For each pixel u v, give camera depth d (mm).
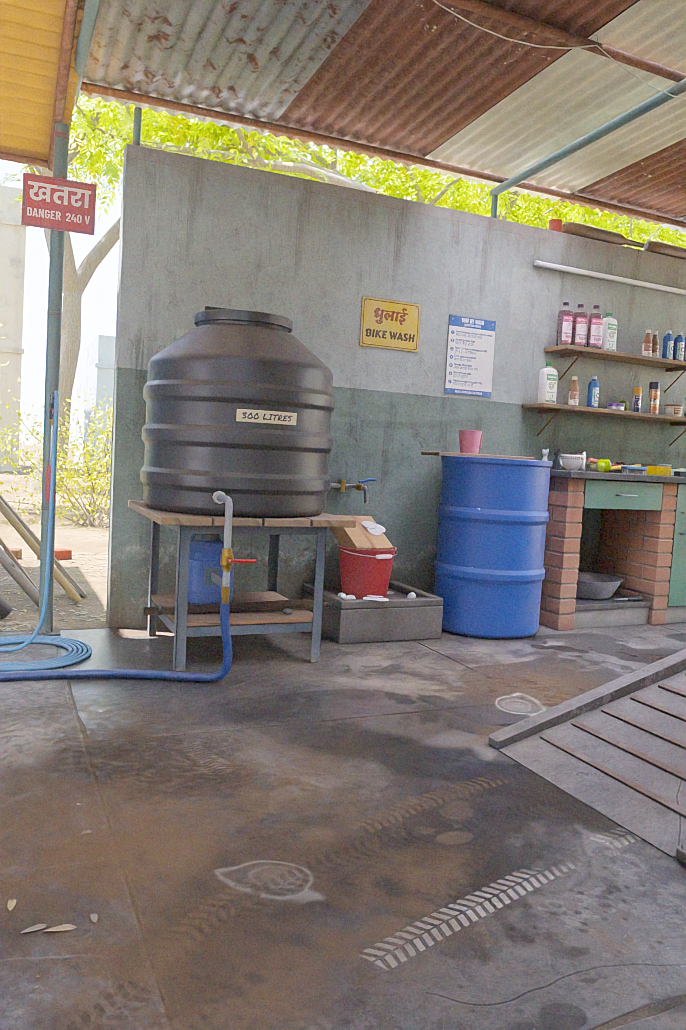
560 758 2229
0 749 2137
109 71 3299
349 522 3138
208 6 2816
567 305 4381
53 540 3426
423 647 3588
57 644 3249
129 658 3132
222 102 3564
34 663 2931
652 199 4535
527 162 4073
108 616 3634
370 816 1865
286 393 2978
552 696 2925
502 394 4390
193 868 1590
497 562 3776
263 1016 1174
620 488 4179
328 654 3372
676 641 3981
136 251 3523
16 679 2743
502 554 3773
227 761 2155
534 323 4436
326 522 3097
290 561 3962
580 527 4092
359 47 3086
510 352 4388
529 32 2938
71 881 1512
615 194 4494
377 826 1815
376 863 1652
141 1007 1173
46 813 1786
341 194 3897
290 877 1575
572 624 4129
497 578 3769
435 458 4251
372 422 4079
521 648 3666
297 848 1698
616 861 1705
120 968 1264
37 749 2155
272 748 2269
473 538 3800
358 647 3524
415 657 3400
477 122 3674
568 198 4435
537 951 1371
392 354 4091
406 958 1335
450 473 3899
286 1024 1160
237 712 2564
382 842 1745
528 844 1768
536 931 1431
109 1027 1129
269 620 3138
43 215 3273
